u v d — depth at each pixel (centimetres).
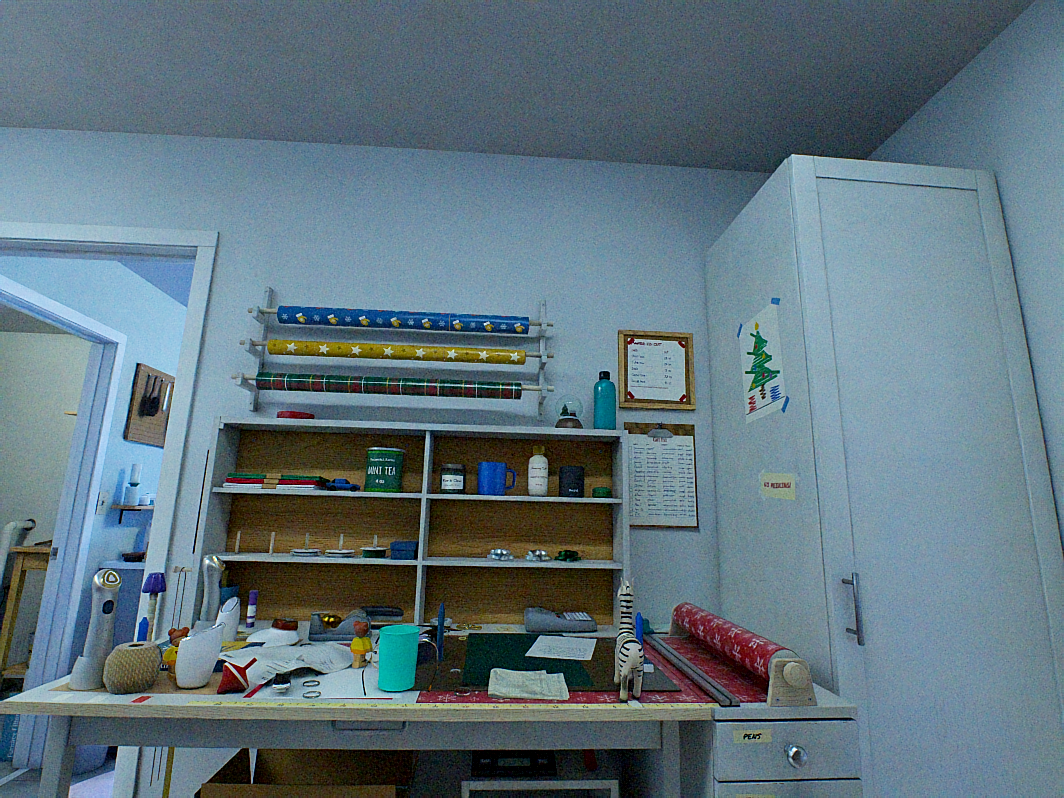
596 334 175.9
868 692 105.5
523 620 155.1
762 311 141.3
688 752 101.6
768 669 95.1
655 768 120.4
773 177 138.1
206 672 94.0
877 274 125.4
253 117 171.6
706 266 181.3
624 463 153.4
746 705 92.5
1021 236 127.1
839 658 105.9
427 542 156.1
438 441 164.2
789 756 87.7
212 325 167.6
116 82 157.4
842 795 89.5
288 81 156.5
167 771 134.8
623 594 103.1
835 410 116.8
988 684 107.4
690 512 164.7
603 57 145.9
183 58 148.5
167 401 315.4
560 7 131.4
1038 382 121.9
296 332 169.0
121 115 171.2
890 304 123.9
